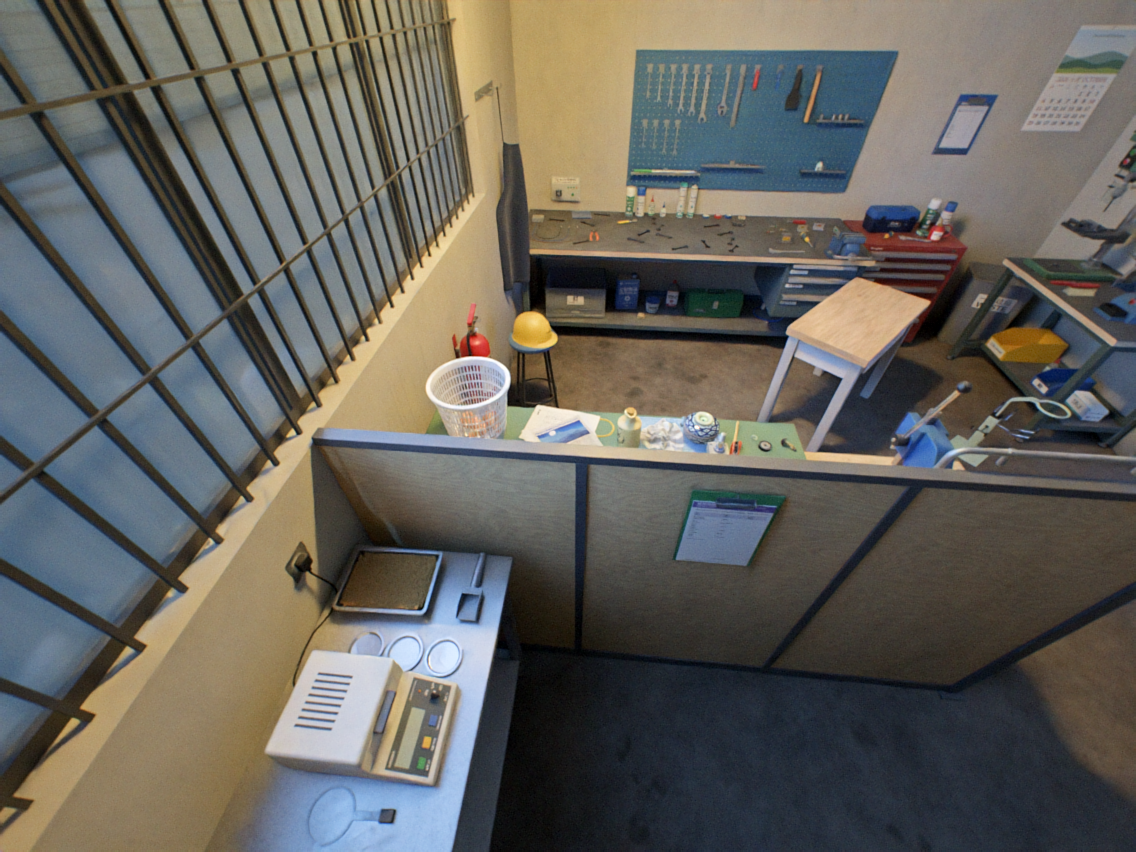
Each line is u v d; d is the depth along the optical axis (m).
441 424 1.889
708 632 1.773
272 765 1.026
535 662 2.028
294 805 0.976
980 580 1.348
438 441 1.161
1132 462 1.045
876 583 1.413
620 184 3.490
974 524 1.174
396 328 1.614
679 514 1.264
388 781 1.005
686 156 3.301
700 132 3.192
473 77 2.257
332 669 1.010
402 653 1.196
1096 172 3.136
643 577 1.525
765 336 3.878
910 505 1.147
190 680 0.868
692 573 1.477
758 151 3.238
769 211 3.522
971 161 3.176
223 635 0.940
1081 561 1.239
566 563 1.509
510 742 1.815
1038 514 1.125
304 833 0.944
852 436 3.023
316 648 1.206
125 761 0.755
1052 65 2.797
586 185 3.518
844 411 3.199
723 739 1.819
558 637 1.949
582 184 3.516
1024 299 3.360
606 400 3.294
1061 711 1.883
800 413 3.186
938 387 3.383
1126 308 2.517
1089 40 2.702
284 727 0.932
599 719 1.870
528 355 3.696
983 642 1.615
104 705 0.757
